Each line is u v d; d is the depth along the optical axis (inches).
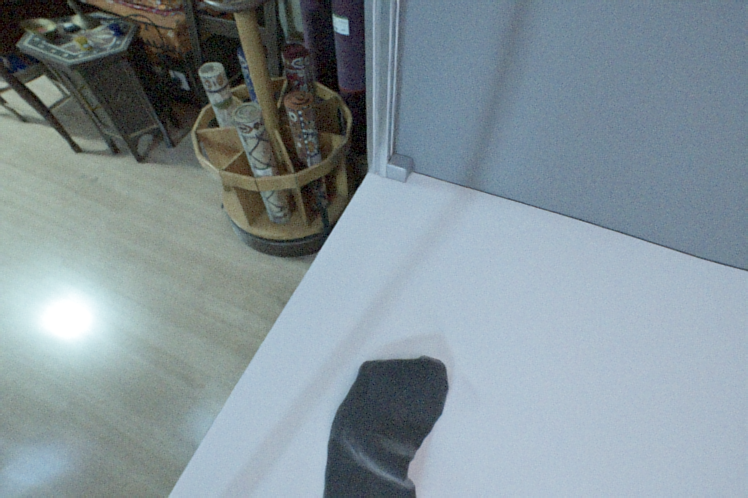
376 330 17.24
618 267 18.99
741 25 12.45
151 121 66.97
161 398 47.56
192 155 71.58
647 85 14.26
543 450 14.54
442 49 16.48
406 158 21.85
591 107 15.80
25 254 59.64
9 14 59.29
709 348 16.66
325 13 49.65
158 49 67.57
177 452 44.17
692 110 14.33
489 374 16.16
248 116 41.13
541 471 14.14
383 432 14.27
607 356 16.52
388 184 22.21
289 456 14.52
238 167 48.34
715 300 17.94
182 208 64.50
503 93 16.92
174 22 63.71
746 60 12.96
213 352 50.80
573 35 13.99
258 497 13.77
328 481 13.81
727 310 17.66
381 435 14.12
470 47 15.93
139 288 56.16
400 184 22.20
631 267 18.98
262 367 16.38
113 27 56.92
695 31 12.71
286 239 56.47
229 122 51.58
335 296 18.20
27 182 68.31
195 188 66.99
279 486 13.97
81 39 54.86
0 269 58.14
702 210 17.25
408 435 14.44
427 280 18.65
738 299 17.97
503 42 15.24
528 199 20.98
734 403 15.46
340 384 15.96
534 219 20.68
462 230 20.32
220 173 45.93
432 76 17.64
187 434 45.27
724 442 14.71
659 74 13.84
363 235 20.19
